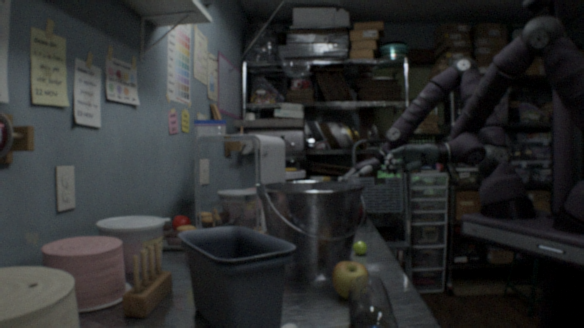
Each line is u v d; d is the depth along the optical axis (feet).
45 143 2.645
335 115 11.065
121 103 3.808
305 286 2.430
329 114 11.084
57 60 2.757
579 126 2.484
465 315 7.892
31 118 2.492
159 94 4.774
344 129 9.475
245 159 3.845
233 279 1.588
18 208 2.352
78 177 3.062
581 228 2.481
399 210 8.694
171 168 5.180
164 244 3.543
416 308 1.990
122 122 3.834
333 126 9.485
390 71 10.598
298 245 2.471
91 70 3.238
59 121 2.810
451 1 9.031
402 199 8.732
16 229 2.324
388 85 9.193
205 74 6.706
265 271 1.669
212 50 7.163
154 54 4.591
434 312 8.197
